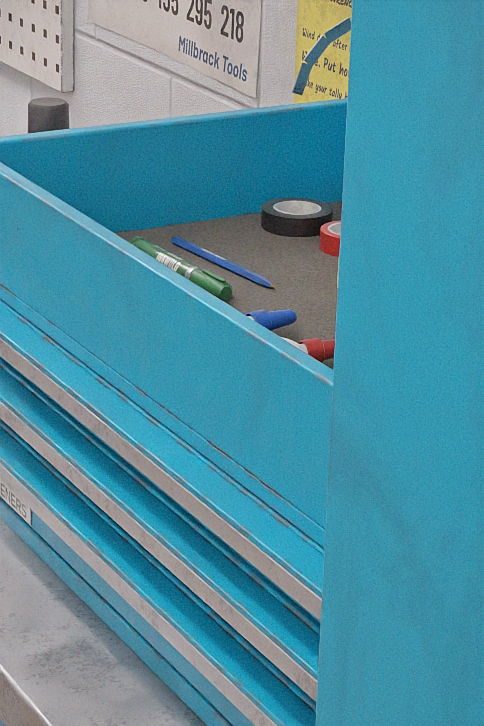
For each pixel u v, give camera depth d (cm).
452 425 84.0
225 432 122.7
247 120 169.3
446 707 88.1
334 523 94.4
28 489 147.6
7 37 257.9
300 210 170.9
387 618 91.4
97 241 135.2
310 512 114.6
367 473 90.9
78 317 140.3
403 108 83.3
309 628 116.7
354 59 86.1
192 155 167.6
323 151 174.6
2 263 151.7
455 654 86.7
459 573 85.4
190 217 169.7
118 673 138.7
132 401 134.9
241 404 120.1
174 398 128.4
